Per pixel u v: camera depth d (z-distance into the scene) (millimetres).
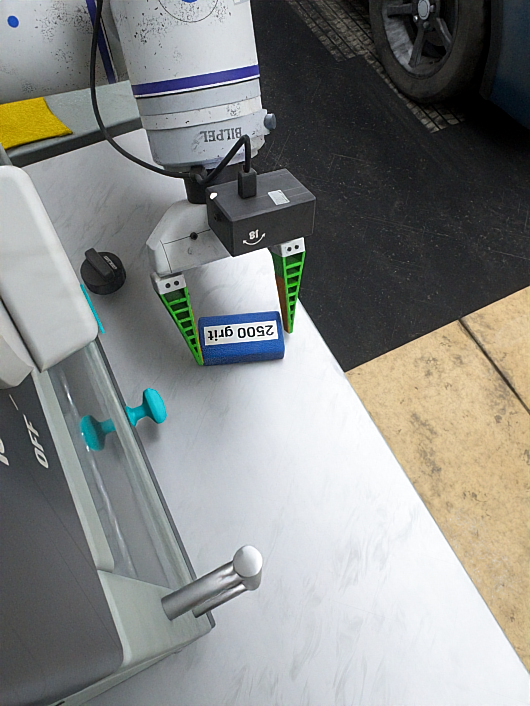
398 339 1571
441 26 1754
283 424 512
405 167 1879
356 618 438
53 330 123
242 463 494
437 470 1402
